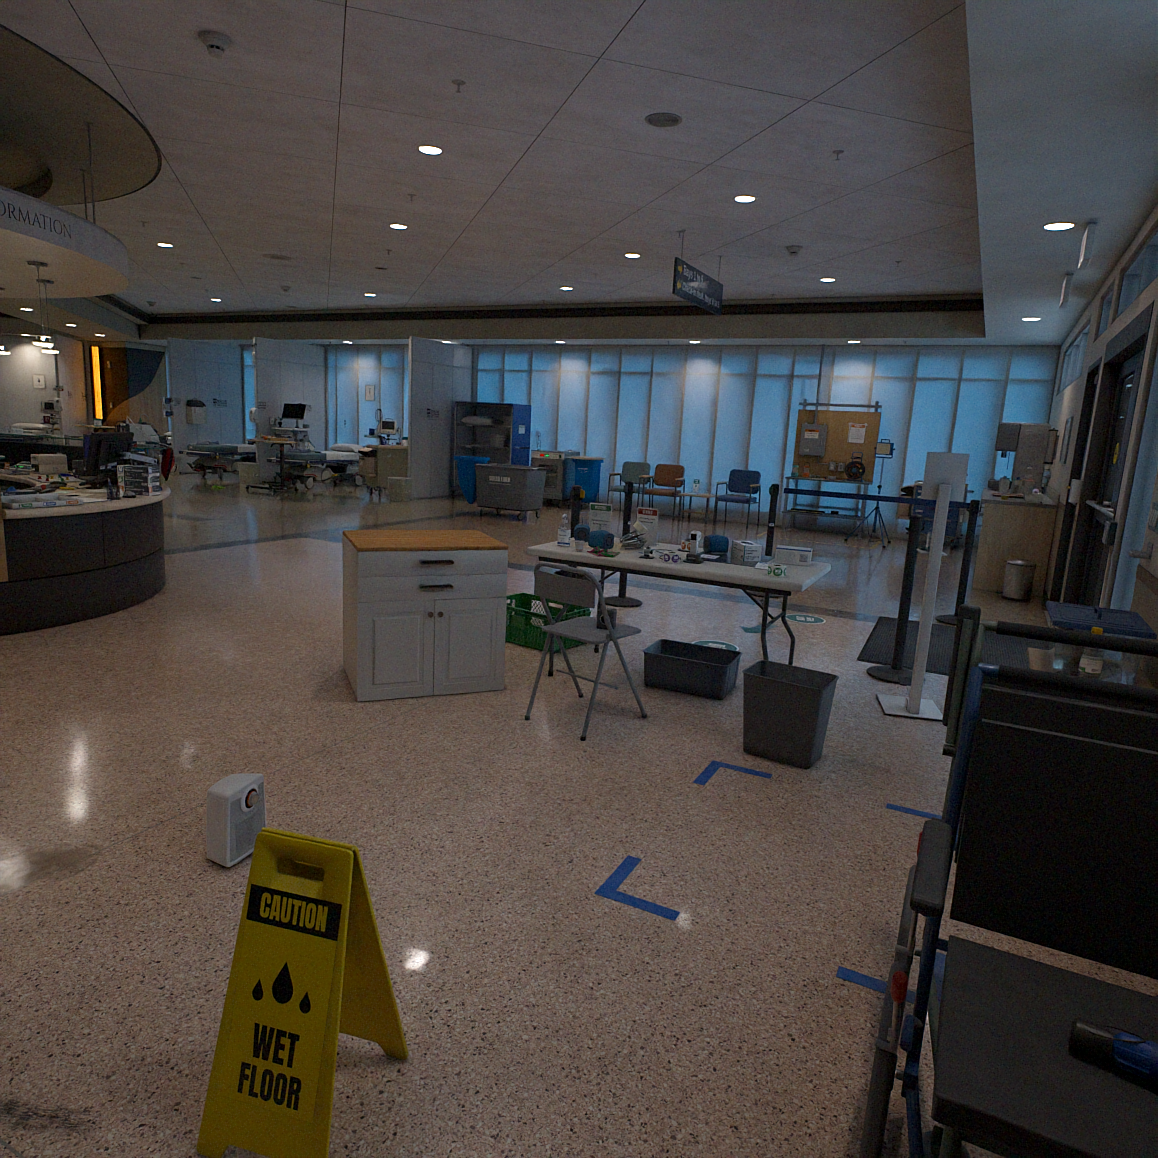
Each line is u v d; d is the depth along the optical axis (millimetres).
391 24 3989
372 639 3936
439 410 14139
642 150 5602
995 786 1441
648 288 11073
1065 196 4381
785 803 3116
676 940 2243
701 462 13064
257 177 6748
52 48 4467
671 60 4217
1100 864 1369
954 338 10428
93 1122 1582
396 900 2360
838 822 2984
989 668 1492
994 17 2597
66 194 7627
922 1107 1722
